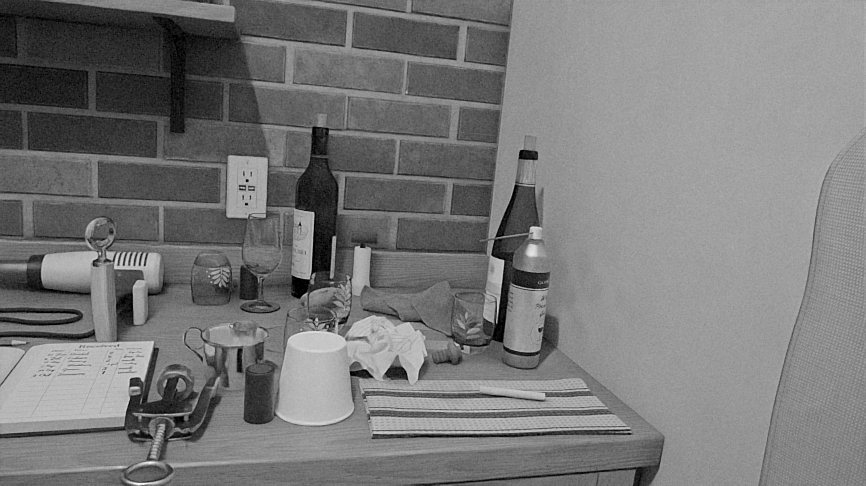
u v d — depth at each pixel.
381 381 0.763
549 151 1.007
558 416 0.712
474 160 1.215
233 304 1.018
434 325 0.978
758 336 0.572
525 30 1.115
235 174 1.097
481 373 0.826
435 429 0.653
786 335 0.541
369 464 0.604
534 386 0.791
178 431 0.601
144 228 1.083
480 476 0.640
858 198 0.420
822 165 0.511
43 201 1.032
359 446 0.614
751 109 0.589
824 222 0.446
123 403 0.625
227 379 0.698
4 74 0.976
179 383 0.714
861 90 0.478
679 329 0.682
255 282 1.048
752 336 0.579
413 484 0.622
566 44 0.961
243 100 1.081
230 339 0.759
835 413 0.428
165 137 1.061
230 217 1.112
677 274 0.688
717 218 0.630
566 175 0.948
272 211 1.137
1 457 0.535
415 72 1.149
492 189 1.243
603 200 0.843
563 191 0.956
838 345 0.427
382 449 0.612
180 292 1.055
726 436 0.607
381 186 1.178
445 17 1.143
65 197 1.042
